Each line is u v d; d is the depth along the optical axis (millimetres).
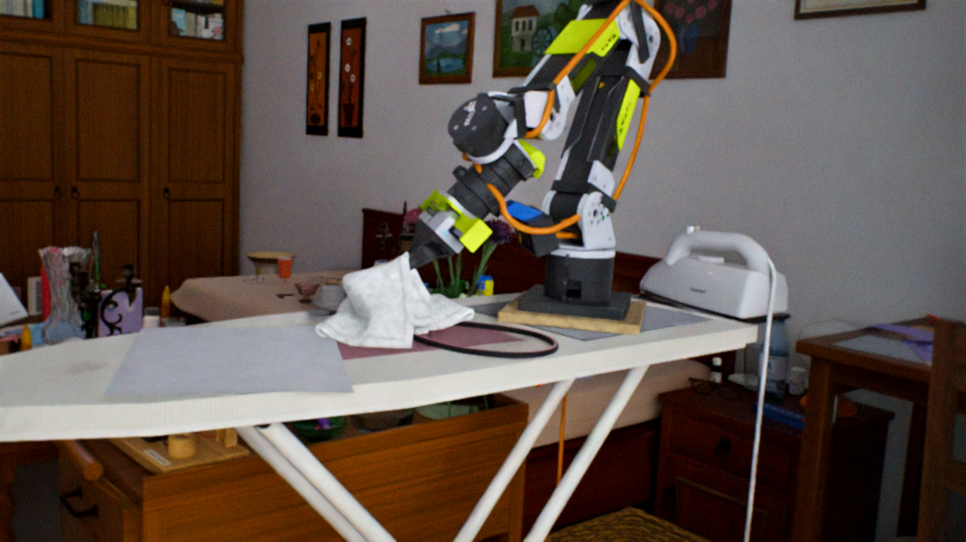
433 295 1140
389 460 1403
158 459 1230
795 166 2306
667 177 2631
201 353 921
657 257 2674
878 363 1575
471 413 1503
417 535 1462
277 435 867
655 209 2672
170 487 1174
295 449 882
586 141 1201
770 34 2344
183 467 1216
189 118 4621
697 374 2379
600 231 1193
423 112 3567
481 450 1526
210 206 4761
